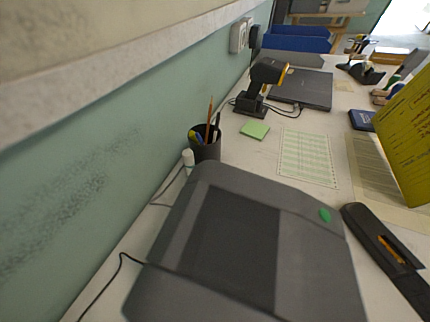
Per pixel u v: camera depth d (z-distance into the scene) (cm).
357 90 70.0
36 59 15.4
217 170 22.6
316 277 16.7
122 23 21.3
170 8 28.0
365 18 379.9
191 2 32.5
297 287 15.5
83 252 26.0
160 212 35.6
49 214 19.9
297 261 16.9
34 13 14.6
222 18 43.3
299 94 64.4
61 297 25.1
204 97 50.8
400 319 24.8
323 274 17.2
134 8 22.2
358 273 28.1
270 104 63.9
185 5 31.1
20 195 17.0
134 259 26.9
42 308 23.1
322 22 382.9
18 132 14.5
